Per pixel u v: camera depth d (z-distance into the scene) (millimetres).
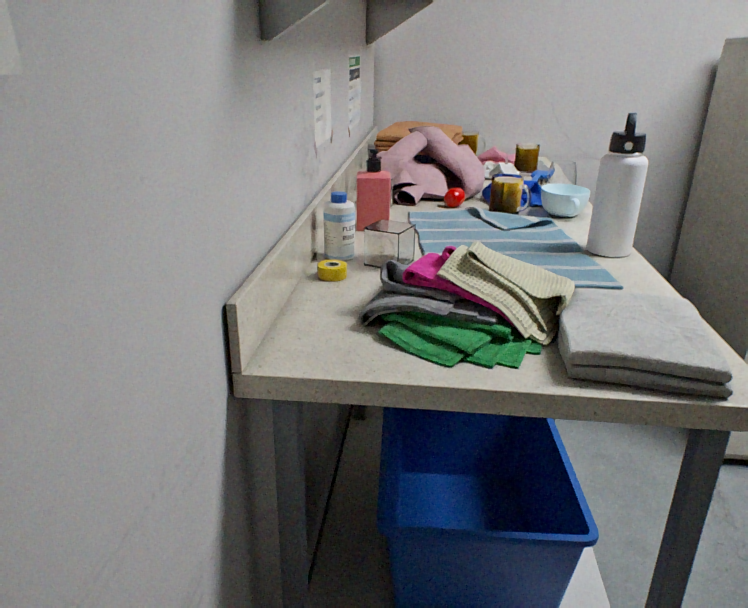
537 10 2266
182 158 619
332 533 1461
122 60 494
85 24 441
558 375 808
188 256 646
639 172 1206
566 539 1080
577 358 780
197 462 707
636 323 850
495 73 2362
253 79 843
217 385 758
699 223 2308
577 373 791
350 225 1202
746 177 1983
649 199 2497
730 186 2085
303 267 1142
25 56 377
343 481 1633
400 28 2330
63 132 421
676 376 770
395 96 2427
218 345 753
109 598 520
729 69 2144
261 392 803
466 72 2370
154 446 590
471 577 1156
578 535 1090
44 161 402
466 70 2367
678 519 864
